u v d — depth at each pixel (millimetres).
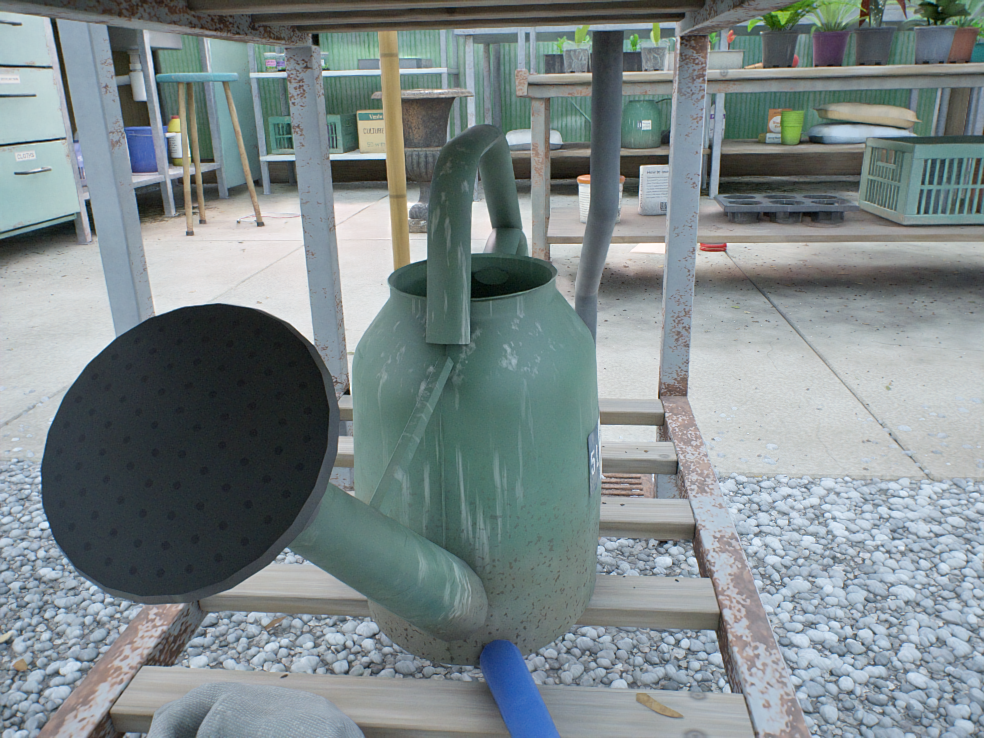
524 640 491
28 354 1738
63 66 3896
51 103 2785
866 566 914
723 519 650
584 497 499
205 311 201
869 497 1064
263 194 4345
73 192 2912
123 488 183
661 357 906
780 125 3910
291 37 760
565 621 511
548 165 2411
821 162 4563
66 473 188
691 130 812
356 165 4814
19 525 1050
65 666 785
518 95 1848
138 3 492
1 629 848
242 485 179
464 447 442
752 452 1197
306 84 832
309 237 886
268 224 3362
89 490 185
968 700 714
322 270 897
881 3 1712
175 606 557
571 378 468
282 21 662
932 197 1972
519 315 462
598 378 1513
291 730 400
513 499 456
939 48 1790
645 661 778
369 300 2113
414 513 460
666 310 876
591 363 496
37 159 2715
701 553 622
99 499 183
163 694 477
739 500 1064
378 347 470
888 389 1423
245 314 199
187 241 3020
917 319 1831
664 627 548
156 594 174
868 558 935
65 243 3041
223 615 855
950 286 2109
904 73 1759
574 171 4707
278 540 175
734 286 2163
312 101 837
